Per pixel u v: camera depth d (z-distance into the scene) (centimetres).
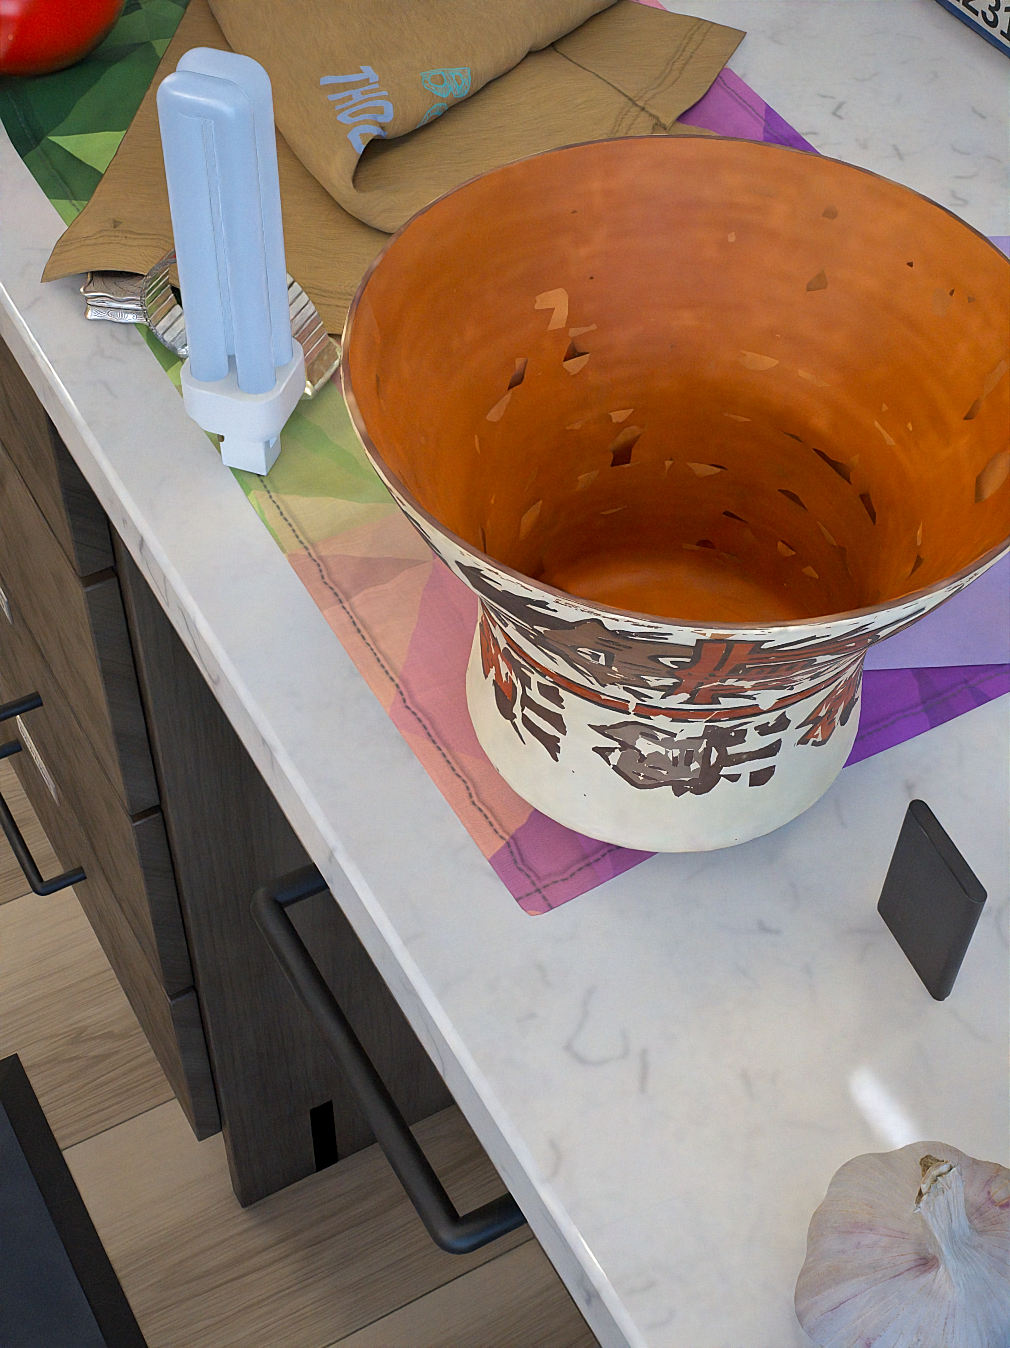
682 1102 50.7
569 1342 137.7
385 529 63.5
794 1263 47.9
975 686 59.8
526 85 77.9
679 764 51.1
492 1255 141.6
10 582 113.9
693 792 51.9
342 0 80.0
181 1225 142.5
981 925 54.3
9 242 72.5
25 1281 139.1
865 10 84.0
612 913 54.3
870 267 52.8
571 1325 138.5
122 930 128.8
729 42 81.7
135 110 77.9
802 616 58.9
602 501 57.7
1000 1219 44.4
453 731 58.2
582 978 53.0
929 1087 51.1
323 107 75.2
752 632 41.7
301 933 120.6
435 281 51.1
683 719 49.3
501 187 51.9
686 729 49.7
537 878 54.9
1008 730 58.8
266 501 64.1
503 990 52.7
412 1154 55.9
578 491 56.9
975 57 81.9
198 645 61.9
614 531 59.1
